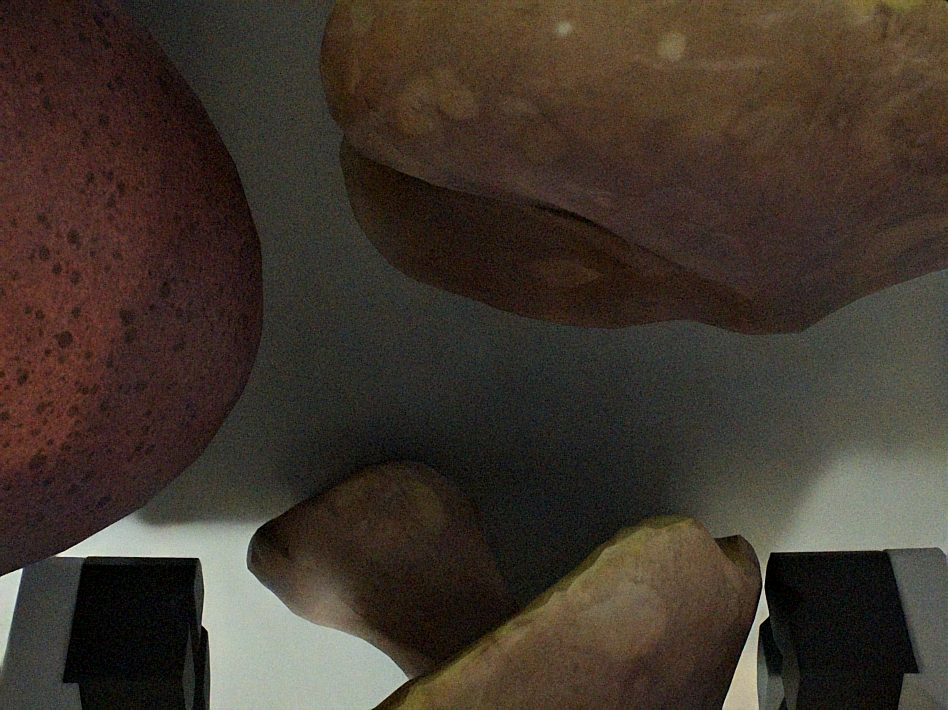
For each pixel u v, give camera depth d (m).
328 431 0.196
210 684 0.192
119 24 0.144
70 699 0.168
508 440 0.198
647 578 0.162
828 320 0.195
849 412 0.200
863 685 0.171
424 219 0.163
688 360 0.196
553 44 0.134
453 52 0.136
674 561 0.165
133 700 0.171
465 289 0.168
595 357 0.195
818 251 0.147
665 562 0.164
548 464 0.200
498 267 0.164
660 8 0.131
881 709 0.173
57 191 0.133
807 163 0.138
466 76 0.137
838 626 0.175
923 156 0.139
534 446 0.199
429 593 0.182
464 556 0.185
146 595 0.177
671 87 0.133
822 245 0.146
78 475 0.141
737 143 0.136
